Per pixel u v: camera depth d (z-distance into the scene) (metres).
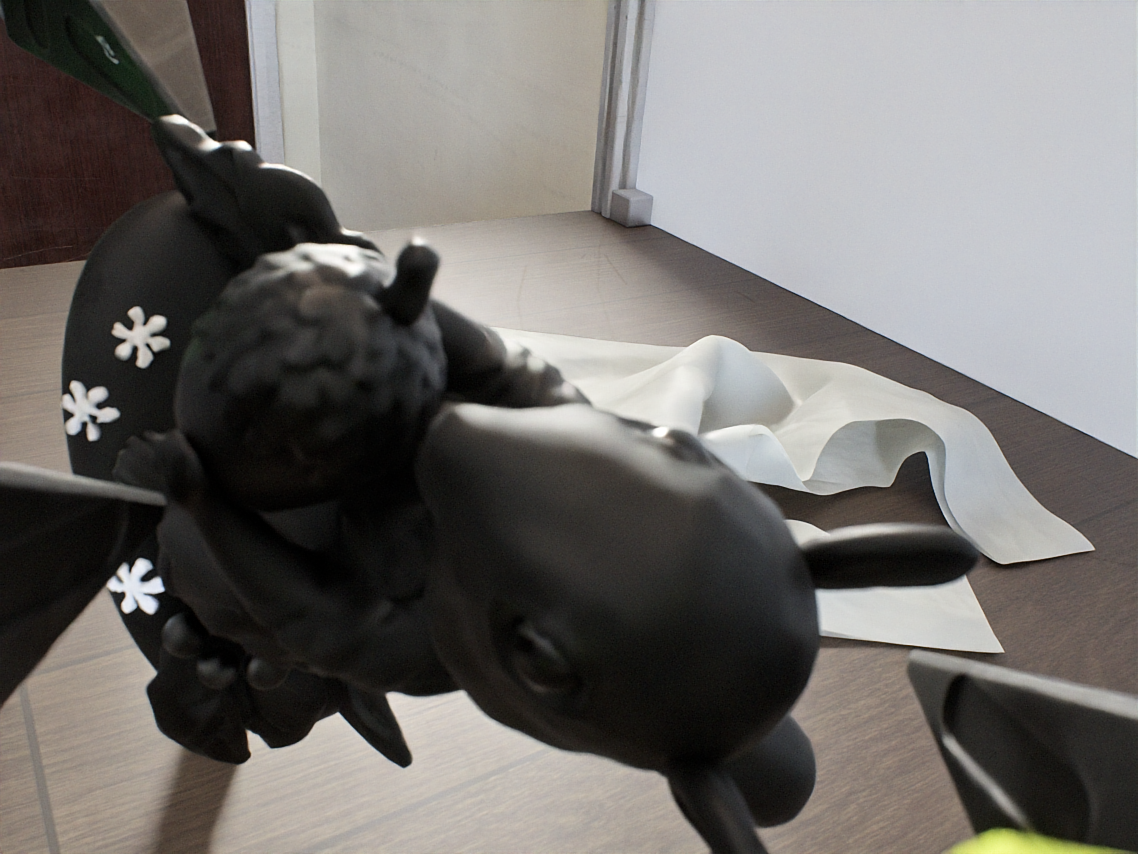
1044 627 0.405
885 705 0.356
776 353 0.642
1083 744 0.073
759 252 0.774
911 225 0.646
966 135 0.599
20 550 0.073
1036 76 0.553
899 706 0.356
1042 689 0.080
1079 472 0.528
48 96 1.940
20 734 0.312
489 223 0.849
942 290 0.636
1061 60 0.539
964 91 0.594
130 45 0.155
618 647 0.075
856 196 0.681
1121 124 0.519
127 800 0.294
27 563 0.075
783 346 0.654
